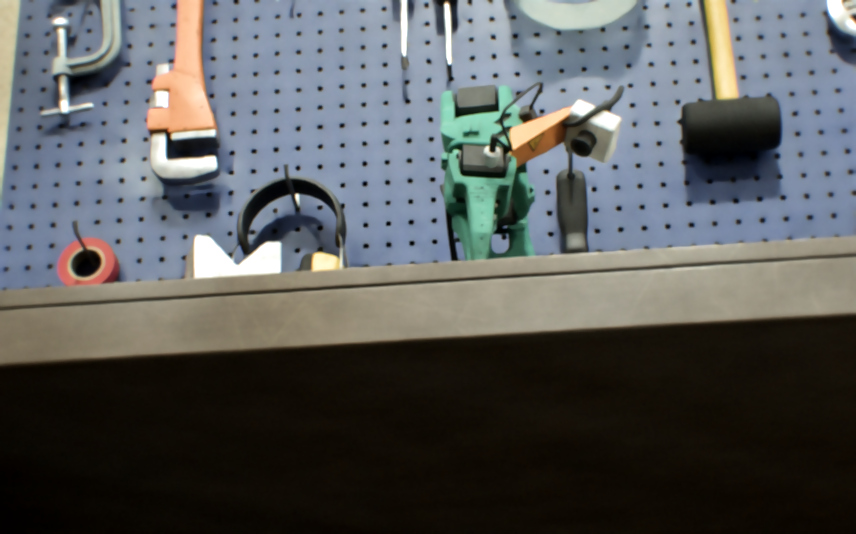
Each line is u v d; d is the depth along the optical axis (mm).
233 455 1082
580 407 1009
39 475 1112
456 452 1090
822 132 1691
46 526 1239
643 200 1650
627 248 1629
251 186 1701
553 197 1661
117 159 1731
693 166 1661
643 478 1163
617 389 979
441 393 977
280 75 1757
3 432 1022
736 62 1710
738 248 809
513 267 816
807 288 796
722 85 1656
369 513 1231
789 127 1670
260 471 1119
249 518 1234
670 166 1664
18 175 1734
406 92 1732
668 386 977
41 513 1203
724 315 794
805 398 1006
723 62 1668
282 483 1148
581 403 1002
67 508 1193
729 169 1656
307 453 1083
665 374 957
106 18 1785
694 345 913
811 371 959
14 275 1682
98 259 1681
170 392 961
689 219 1636
